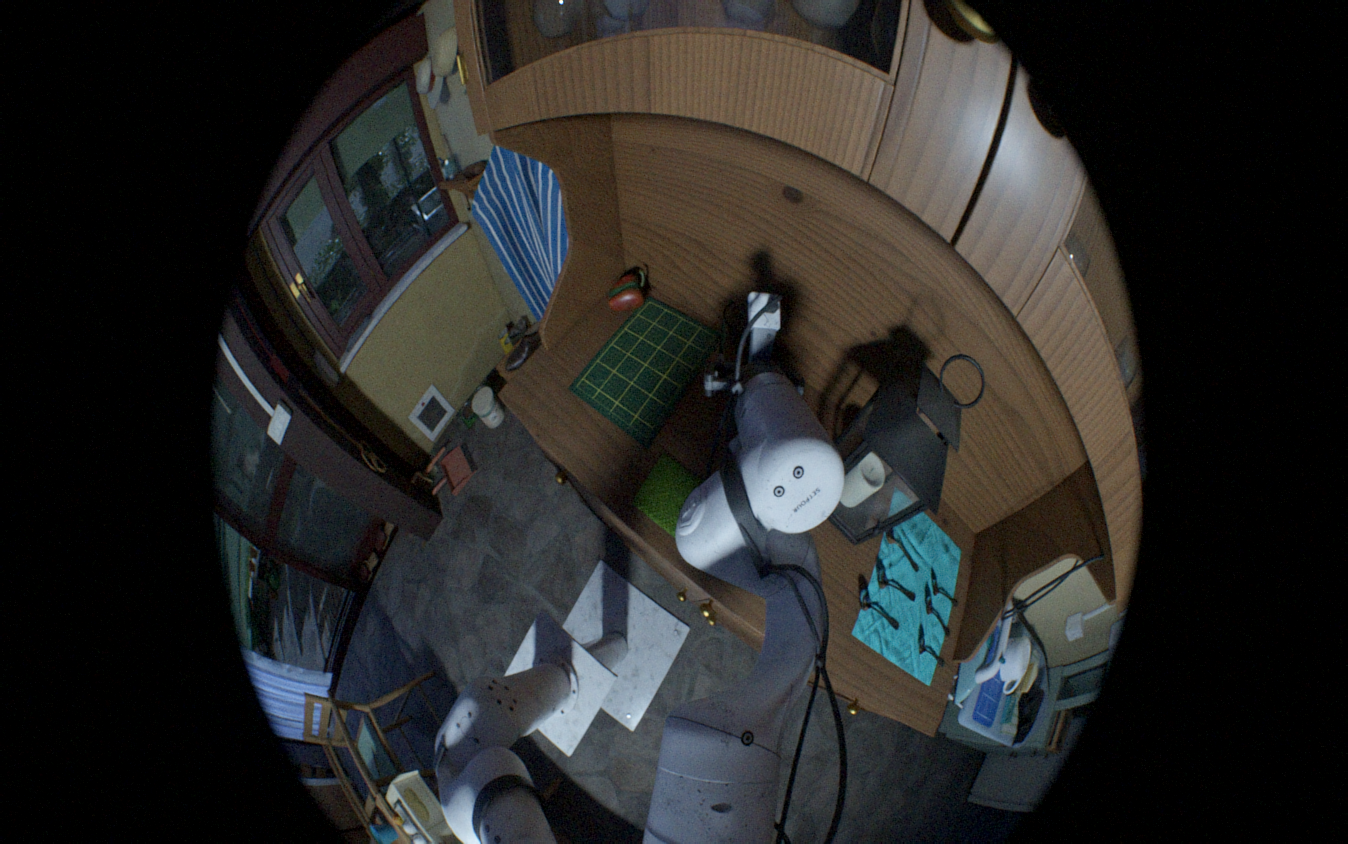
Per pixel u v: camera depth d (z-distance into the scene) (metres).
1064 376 0.057
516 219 0.696
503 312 1.622
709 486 0.241
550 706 0.385
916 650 0.373
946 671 0.341
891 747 0.861
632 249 0.650
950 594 0.407
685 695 1.076
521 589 1.230
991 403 0.295
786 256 0.437
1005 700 0.268
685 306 0.687
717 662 1.136
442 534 1.302
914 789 0.682
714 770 0.111
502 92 0.168
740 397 0.292
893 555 0.452
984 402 0.307
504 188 0.591
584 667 0.520
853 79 0.069
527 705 0.315
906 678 0.355
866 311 0.401
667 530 0.472
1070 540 0.130
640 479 0.512
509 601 1.202
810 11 0.114
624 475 0.514
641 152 0.434
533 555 1.300
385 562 1.180
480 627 1.131
